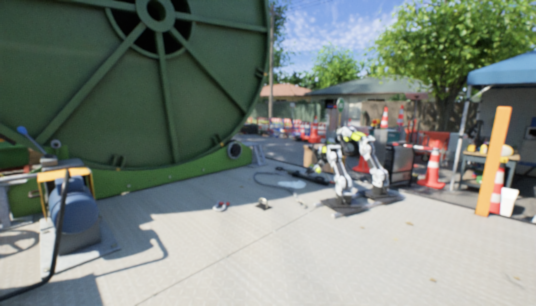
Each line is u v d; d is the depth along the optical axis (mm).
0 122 1240
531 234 1145
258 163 2351
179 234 1137
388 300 759
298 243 1069
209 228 1194
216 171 2128
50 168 1157
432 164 4564
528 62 3609
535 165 4498
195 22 1873
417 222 1258
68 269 892
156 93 1763
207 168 2057
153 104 1760
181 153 1977
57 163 1185
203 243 1066
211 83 2072
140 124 1718
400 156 4264
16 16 1220
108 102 1559
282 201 1527
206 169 2051
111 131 1597
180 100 1901
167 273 875
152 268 901
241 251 1010
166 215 1327
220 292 789
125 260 946
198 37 1922
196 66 1950
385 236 1124
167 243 1063
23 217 1276
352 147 7047
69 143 1450
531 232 1163
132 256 971
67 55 1381
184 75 1891
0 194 1184
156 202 1499
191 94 1958
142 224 1227
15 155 1869
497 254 994
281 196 1608
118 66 1566
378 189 1538
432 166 4565
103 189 1526
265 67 2396
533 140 5022
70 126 1441
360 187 1781
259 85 2450
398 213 1360
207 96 2064
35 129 1336
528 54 3791
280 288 807
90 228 1007
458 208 1430
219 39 2058
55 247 802
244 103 2363
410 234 1142
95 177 1485
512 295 777
